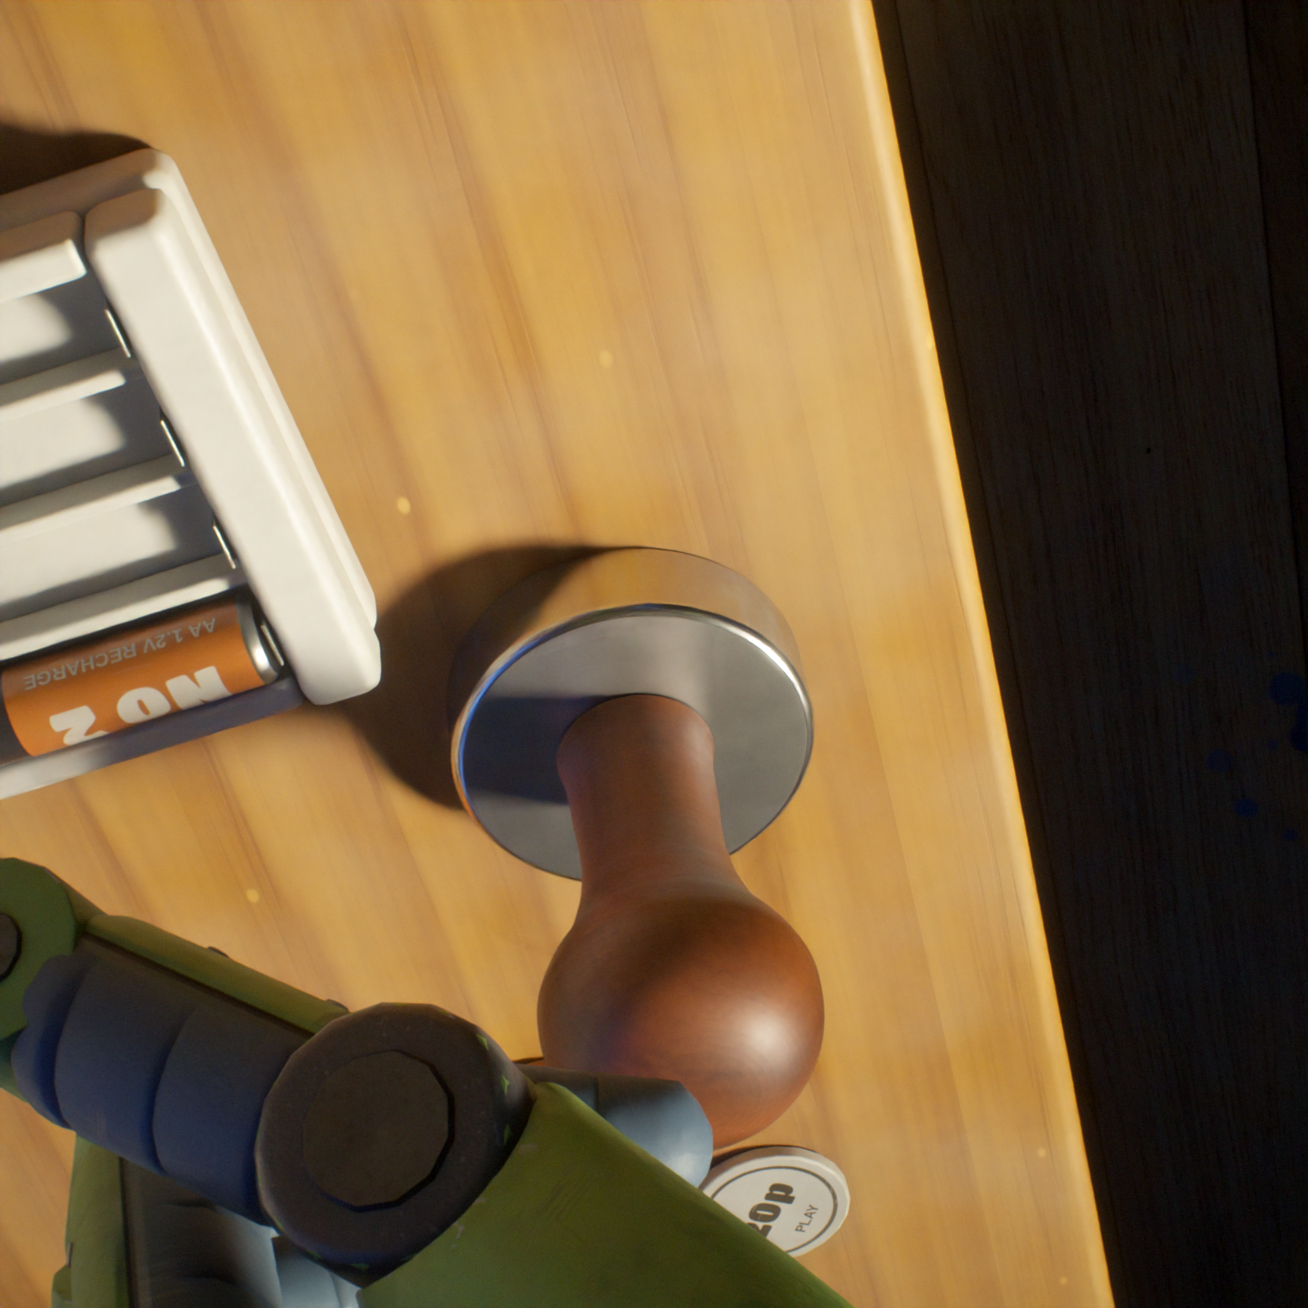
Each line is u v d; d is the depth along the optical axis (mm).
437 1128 210
